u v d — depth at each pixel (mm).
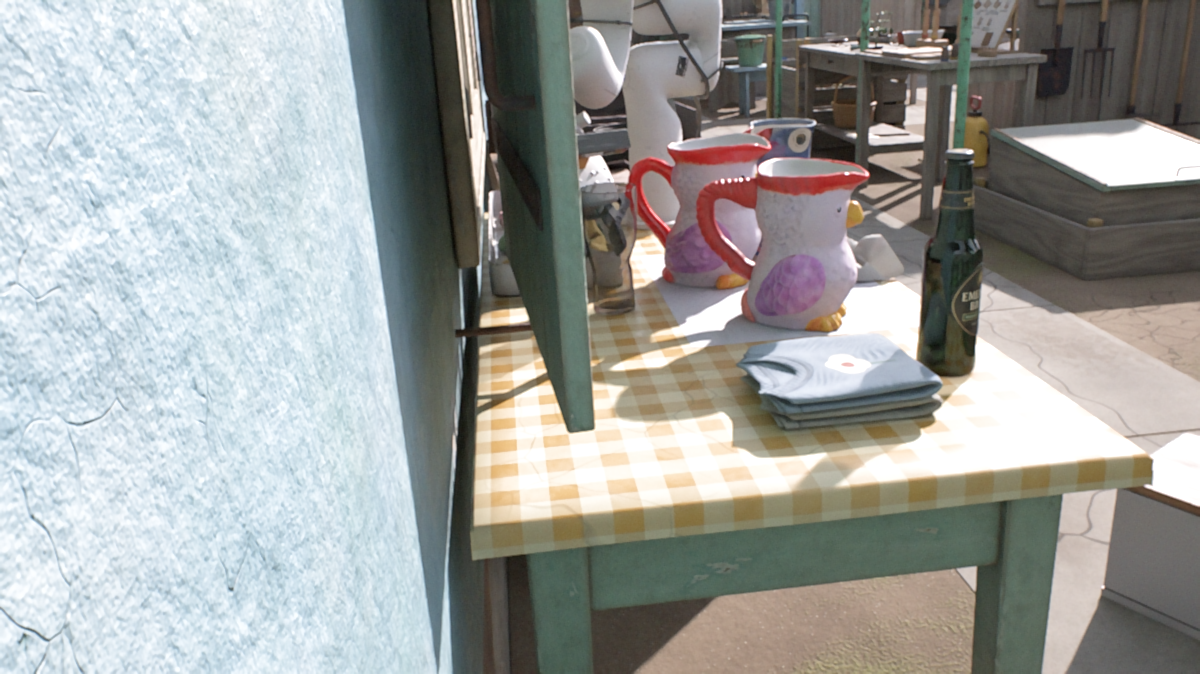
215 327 233
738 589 879
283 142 322
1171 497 1656
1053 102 5601
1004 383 962
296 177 337
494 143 1139
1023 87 4547
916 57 4612
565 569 840
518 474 838
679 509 773
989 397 933
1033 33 5453
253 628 242
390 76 661
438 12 1072
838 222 1102
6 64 146
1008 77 4509
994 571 912
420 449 637
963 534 887
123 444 175
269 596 258
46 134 156
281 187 314
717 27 1593
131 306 184
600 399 983
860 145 5418
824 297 1115
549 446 887
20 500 139
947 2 11636
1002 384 960
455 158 1127
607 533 773
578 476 828
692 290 1320
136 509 178
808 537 869
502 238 1554
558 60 616
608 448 876
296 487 298
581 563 840
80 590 154
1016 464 803
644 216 1365
